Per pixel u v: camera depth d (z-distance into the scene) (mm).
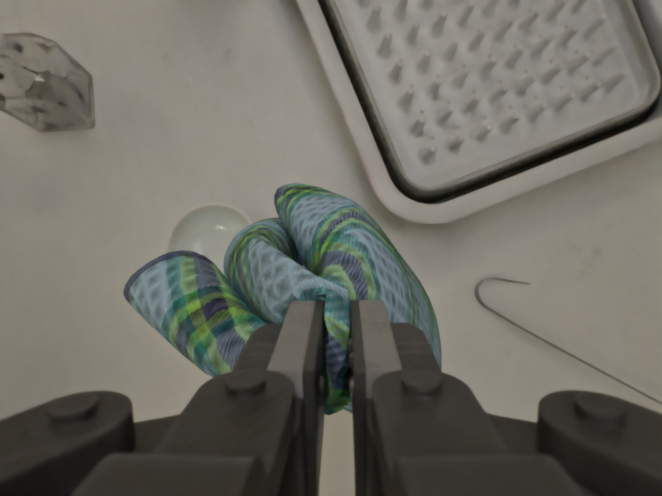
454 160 458
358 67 433
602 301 492
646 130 430
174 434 51
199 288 149
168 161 488
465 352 485
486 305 473
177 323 145
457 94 459
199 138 490
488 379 484
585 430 51
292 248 231
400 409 55
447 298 488
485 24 464
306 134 494
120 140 487
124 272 480
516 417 483
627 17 451
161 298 155
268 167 490
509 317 489
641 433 50
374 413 57
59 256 479
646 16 451
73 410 54
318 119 495
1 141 484
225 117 492
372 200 492
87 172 485
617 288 494
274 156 491
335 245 141
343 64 429
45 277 477
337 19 435
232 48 497
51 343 473
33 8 493
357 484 71
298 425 62
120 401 58
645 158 503
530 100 462
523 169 455
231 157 490
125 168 486
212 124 491
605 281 494
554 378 486
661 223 499
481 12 462
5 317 474
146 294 162
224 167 489
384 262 147
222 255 475
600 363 488
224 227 475
